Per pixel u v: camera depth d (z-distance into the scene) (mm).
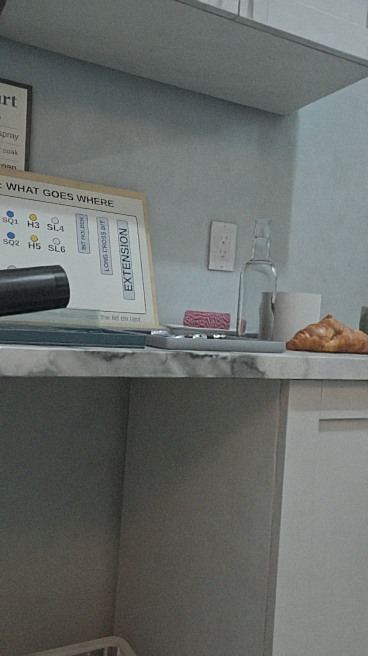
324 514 843
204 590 972
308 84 1252
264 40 1072
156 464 1161
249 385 872
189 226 1345
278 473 804
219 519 937
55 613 1264
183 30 1054
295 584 815
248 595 857
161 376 674
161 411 1150
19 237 1097
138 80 1264
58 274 671
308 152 1486
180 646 1040
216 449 953
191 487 1025
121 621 1291
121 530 1315
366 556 887
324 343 881
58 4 998
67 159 1205
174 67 1209
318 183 1508
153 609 1146
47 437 1227
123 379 1296
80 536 1277
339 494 854
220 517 934
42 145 1180
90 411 1266
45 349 609
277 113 1432
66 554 1265
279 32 1042
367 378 824
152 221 1301
